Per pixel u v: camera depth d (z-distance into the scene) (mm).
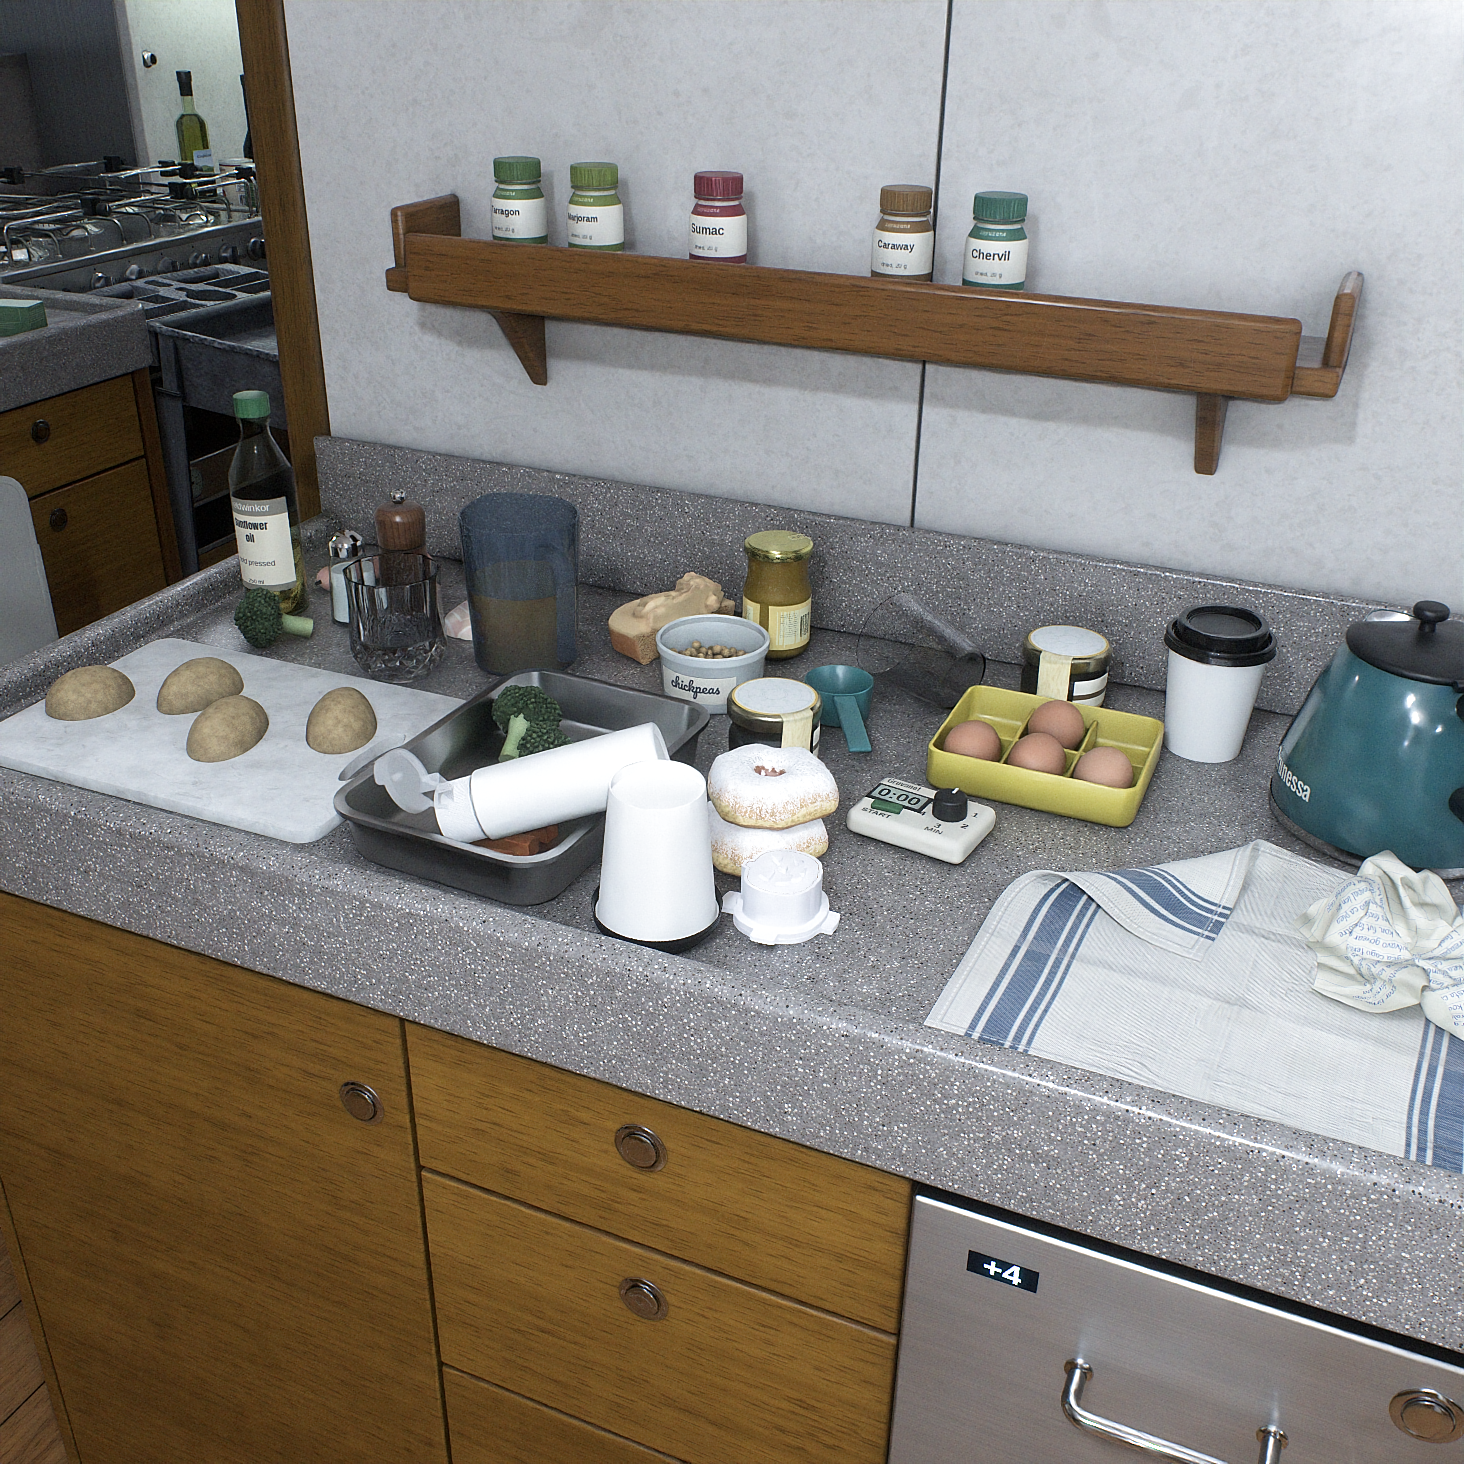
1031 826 1105
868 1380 991
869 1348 977
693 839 925
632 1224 1021
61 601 2469
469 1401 1193
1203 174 1134
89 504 2482
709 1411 1073
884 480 1344
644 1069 932
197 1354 1338
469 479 1509
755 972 944
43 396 2334
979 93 1175
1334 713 1056
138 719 1213
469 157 1377
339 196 1450
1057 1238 861
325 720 1168
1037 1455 938
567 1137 1011
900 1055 843
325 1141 1124
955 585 1342
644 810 907
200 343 2593
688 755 1149
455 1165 1073
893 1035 846
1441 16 1032
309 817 1082
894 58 1189
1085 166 1166
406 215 1328
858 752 1203
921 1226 896
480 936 941
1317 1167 764
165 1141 1213
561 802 999
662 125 1290
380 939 981
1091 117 1149
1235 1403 855
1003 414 1275
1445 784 1018
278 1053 1102
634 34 1266
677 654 1234
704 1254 1004
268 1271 1232
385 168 1417
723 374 1365
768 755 1060
